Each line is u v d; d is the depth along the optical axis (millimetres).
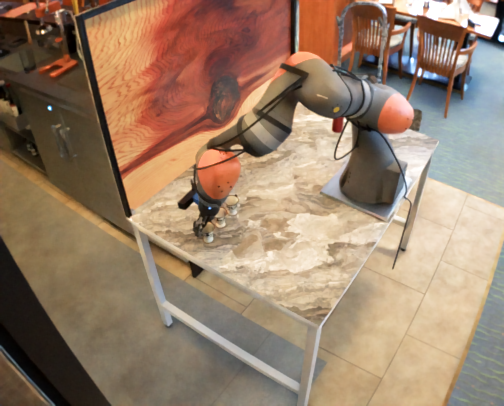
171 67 1576
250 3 1805
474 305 2183
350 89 1191
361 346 2057
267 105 1191
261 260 1490
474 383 1831
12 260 354
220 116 1955
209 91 1820
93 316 2240
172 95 1642
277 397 1876
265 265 1472
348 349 2050
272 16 1981
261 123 1210
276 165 1897
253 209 1687
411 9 3899
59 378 457
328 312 1315
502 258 2422
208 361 2033
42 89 2354
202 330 1926
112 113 1427
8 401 394
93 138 2185
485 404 1737
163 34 1473
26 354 406
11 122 2639
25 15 3185
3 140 3296
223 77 1862
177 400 1874
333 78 1147
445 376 1882
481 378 1846
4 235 2737
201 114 1837
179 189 1796
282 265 1469
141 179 1678
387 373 1930
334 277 1419
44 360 427
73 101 2191
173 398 1882
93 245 2651
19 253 2605
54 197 3030
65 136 2391
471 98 4004
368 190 1643
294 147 1998
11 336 391
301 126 2136
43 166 3137
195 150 1898
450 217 2723
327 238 1556
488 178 3022
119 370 1992
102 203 2583
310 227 1602
